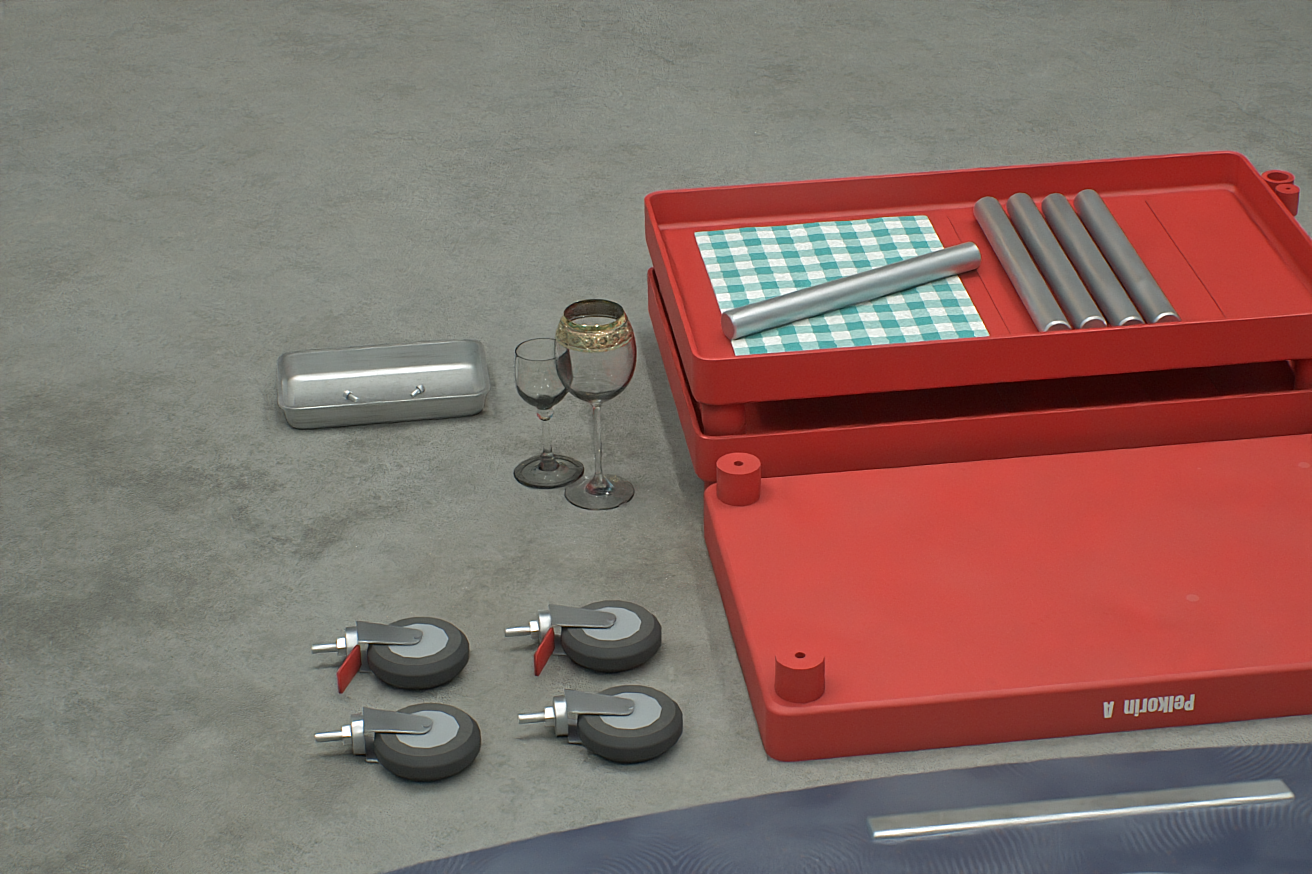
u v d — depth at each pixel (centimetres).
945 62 408.9
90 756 261.2
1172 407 298.2
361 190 372.7
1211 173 332.9
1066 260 310.4
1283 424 301.1
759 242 321.7
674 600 282.9
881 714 257.0
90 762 260.4
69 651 276.8
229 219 365.3
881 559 278.4
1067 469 293.3
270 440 313.4
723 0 433.0
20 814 253.6
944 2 430.5
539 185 373.2
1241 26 419.2
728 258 318.3
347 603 283.5
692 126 389.8
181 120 394.8
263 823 251.7
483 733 263.3
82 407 321.0
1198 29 418.5
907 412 306.2
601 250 355.2
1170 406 298.1
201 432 315.3
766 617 269.5
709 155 380.9
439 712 260.5
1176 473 292.2
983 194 330.3
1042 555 278.5
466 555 291.2
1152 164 331.3
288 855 247.6
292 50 417.6
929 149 381.3
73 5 435.8
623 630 272.0
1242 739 260.4
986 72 405.2
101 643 277.9
